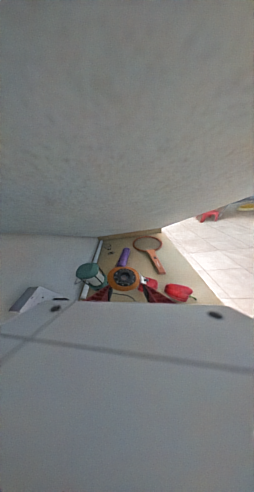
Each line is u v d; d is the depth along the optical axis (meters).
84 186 0.098
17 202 0.113
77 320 0.054
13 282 0.254
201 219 2.221
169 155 0.073
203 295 0.387
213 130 0.059
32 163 0.065
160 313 0.059
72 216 0.192
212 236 1.773
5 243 0.254
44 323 0.052
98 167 0.076
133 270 0.129
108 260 0.683
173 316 0.056
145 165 0.080
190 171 0.096
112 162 0.073
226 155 0.080
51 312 0.062
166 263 0.558
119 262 0.579
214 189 0.148
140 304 0.070
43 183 0.086
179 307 0.065
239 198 0.215
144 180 0.101
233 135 0.063
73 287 0.470
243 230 1.739
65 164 0.069
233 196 0.195
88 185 0.098
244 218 2.045
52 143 0.054
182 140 0.062
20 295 0.263
